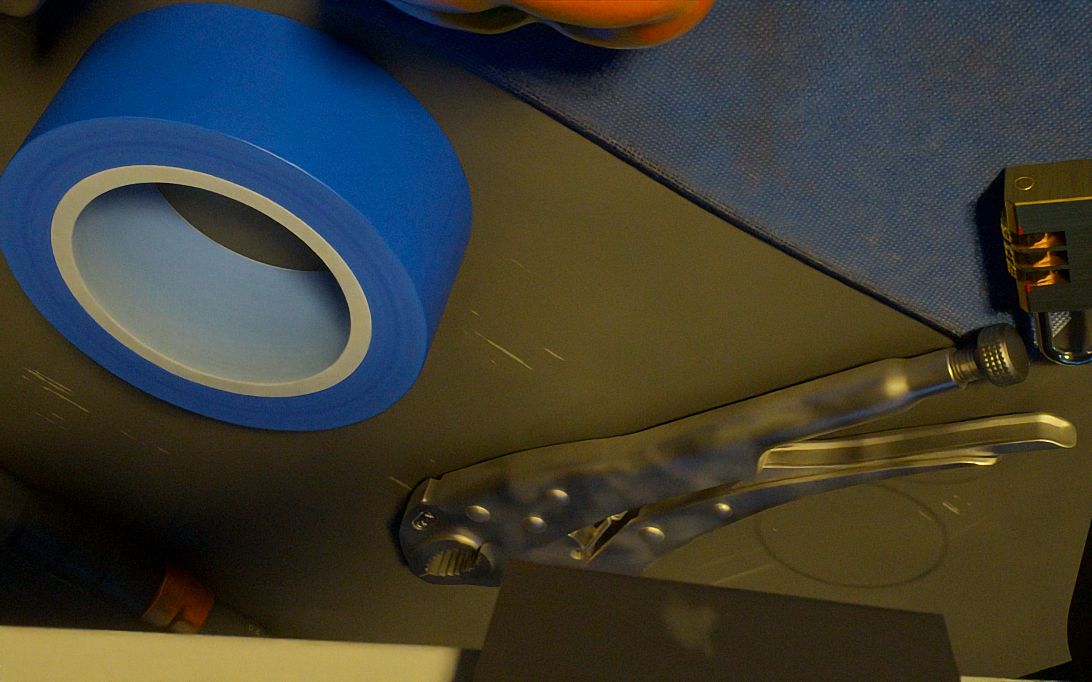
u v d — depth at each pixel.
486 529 0.494
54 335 0.494
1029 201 0.340
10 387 0.525
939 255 0.378
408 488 0.517
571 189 0.390
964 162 0.354
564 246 0.407
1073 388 0.405
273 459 0.522
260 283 0.436
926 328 0.400
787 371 0.426
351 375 0.397
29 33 0.391
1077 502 0.442
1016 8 0.319
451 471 0.503
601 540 0.503
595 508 0.470
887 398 0.400
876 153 0.357
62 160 0.357
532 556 0.504
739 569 0.510
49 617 0.663
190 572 0.600
